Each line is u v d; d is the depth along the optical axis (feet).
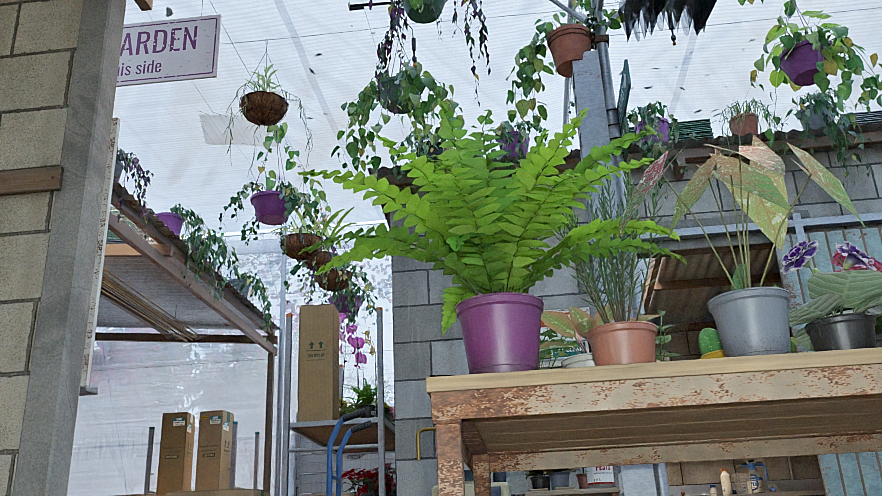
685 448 5.903
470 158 4.017
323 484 21.871
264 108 13.503
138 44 12.687
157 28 12.756
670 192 14.720
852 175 14.433
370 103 13.639
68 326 7.149
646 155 14.272
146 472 20.564
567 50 11.484
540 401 3.792
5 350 7.139
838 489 12.484
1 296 7.335
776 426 5.345
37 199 7.658
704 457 5.866
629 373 3.778
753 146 4.383
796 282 13.710
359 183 4.287
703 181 4.475
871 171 14.418
